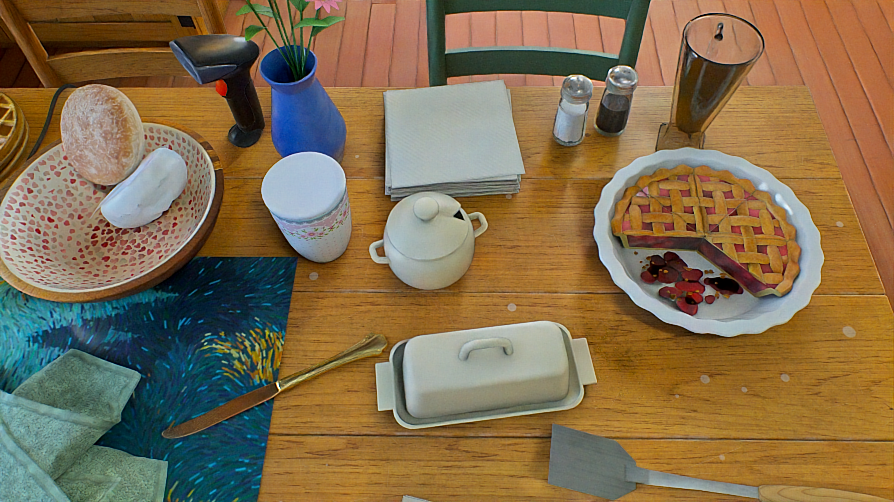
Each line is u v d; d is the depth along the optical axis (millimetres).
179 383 664
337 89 883
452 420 626
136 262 726
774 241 697
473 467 616
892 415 633
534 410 629
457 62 1128
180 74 1168
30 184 727
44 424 599
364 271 731
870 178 1731
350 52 2031
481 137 792
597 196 779
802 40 2016
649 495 599
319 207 640
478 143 787
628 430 631
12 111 821
